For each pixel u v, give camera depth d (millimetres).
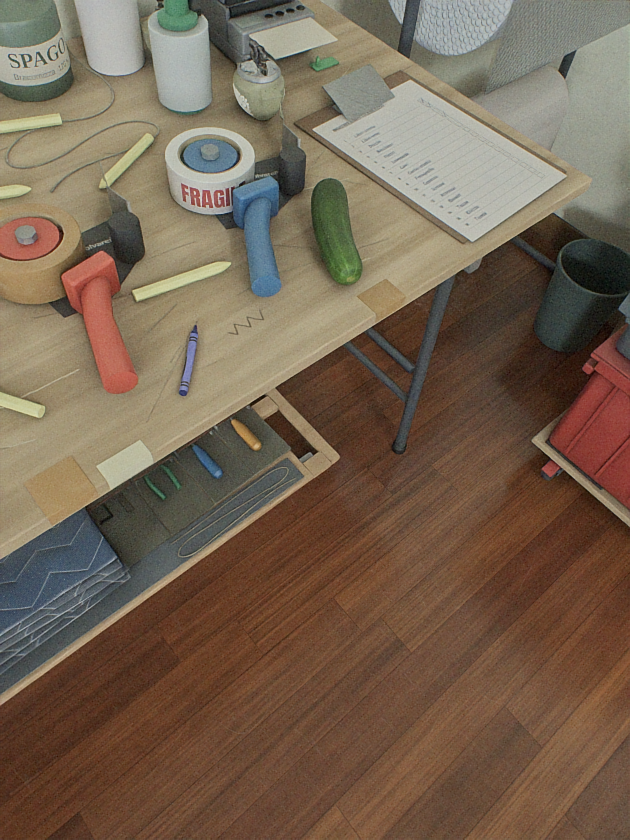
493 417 1617
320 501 1457
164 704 1208
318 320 742
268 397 1538
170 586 1328
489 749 1206
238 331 725
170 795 1131
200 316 733
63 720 1183
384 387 1644
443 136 948
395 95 998
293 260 793
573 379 1702
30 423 642
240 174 794
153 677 1232
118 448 633
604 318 1628
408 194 871
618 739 1232
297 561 1376
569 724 1240
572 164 1811
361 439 1554
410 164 907
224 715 1205
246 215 777
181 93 902
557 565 1414
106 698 1207
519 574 1396
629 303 1073
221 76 999
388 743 1199
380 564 1386
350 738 1199
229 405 671
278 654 1270
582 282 1743
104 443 635
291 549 1390
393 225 841
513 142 952
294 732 1198
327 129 938
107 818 1108
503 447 1570
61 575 1098
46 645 1196
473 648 1303
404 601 1345
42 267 686
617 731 1240
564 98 1552
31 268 684
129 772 1146
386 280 784
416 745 1200
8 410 648
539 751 1211
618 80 1605
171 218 818
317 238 779
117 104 940
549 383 1689
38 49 876
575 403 1320
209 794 1136
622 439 1271
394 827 1129
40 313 719
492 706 1247
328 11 1130
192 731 1187
